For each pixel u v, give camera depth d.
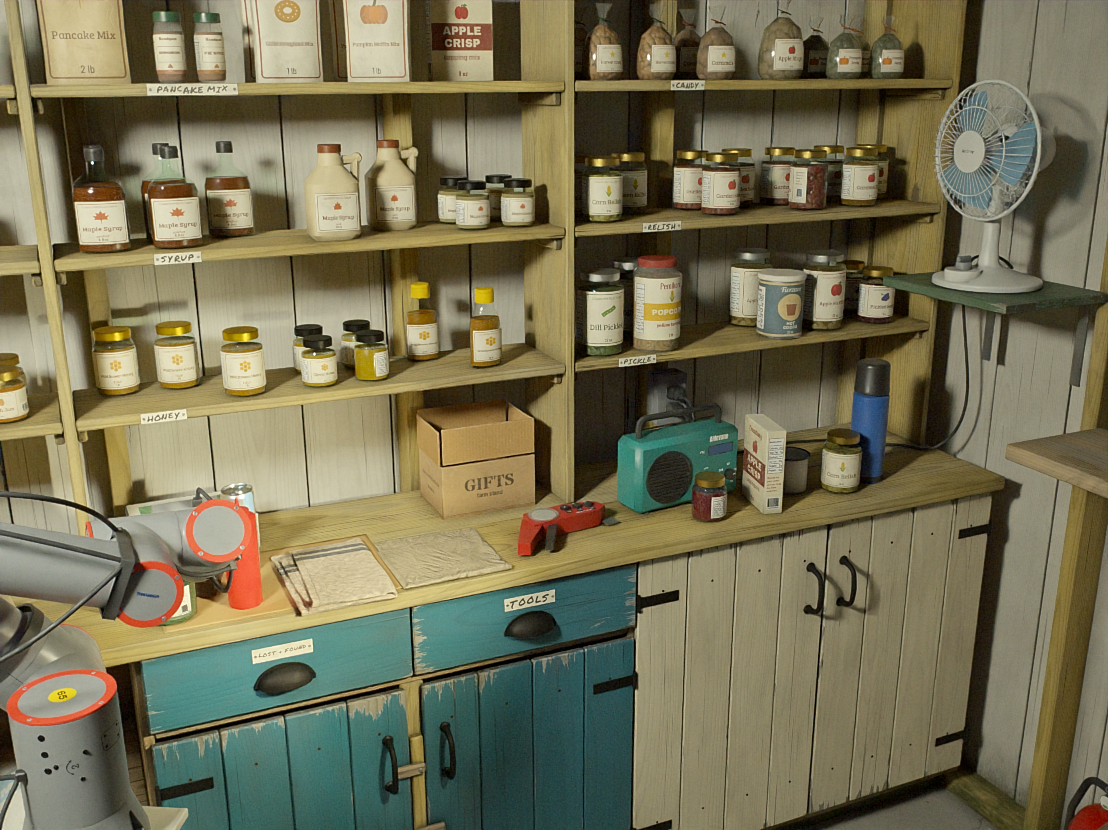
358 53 1.927
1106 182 2.214
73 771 1.235
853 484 2.329
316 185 1.927
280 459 2.330
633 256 2.546
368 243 1.971
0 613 1.321
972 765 2.773
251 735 1.873
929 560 2.432
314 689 1.895
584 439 2.623
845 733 2.468
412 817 2.055
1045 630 2.503
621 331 2.260
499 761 2.099
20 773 1.233
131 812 1.311
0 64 1.932
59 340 1.804
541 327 2.293
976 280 2.168
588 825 2.232
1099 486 1.927
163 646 1.748
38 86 1.695
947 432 2.710
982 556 2.499
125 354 1.974
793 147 2.459
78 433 1.873
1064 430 2.390
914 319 2.590
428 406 2.436
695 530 2.155
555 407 2.278
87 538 1.234
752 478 2.276
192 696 1.807
